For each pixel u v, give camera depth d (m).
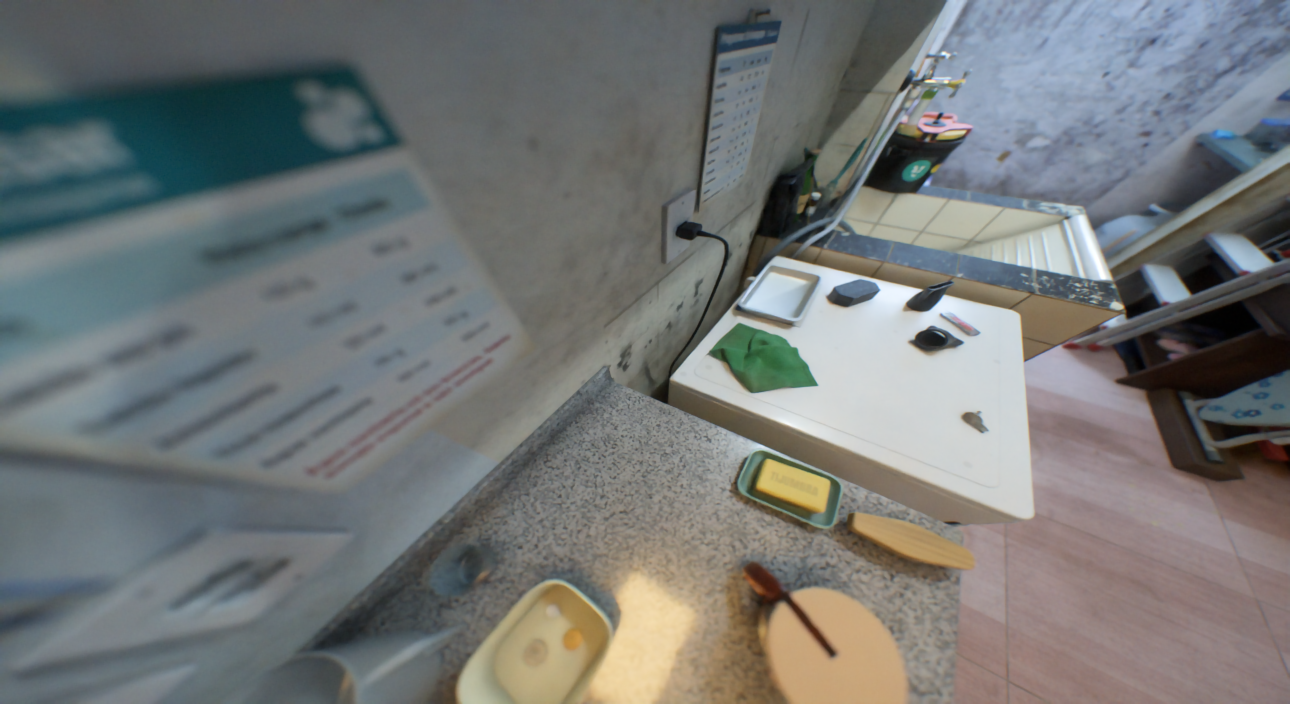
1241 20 1.459
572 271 0.362
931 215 1.183
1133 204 2.048
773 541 0.422
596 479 0.481
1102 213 2.142
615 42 0.259
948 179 2.368
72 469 0.147
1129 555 1.065
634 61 0.284
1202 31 1.518
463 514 0.418
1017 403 0.592
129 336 0.137
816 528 0.432
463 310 0.264
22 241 0.109
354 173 0.168
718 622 0.368
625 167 0.345
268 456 0.202
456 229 0.226
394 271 0.207
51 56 0.101
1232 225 1.359
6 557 0.144
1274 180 1.255
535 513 0.450
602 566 0.406
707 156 0.468
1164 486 1.213
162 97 0.116
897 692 0.265
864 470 0.566
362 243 0.186
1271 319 1.156
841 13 0.625
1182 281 1.534
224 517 0.206
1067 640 0.927
